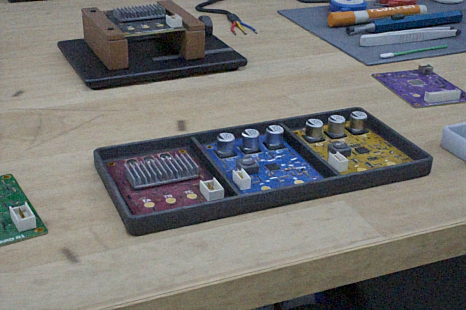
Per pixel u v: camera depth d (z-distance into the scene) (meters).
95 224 0.410
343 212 0.428
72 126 0.531
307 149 0.479
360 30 0.740
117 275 0.367
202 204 0.407
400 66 0.665
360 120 0.509
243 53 0.691
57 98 0.579
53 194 0.440
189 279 0.365
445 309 1.053
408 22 0.755
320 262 0.387
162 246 0.392
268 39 0.733
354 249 0.393
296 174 0.458
